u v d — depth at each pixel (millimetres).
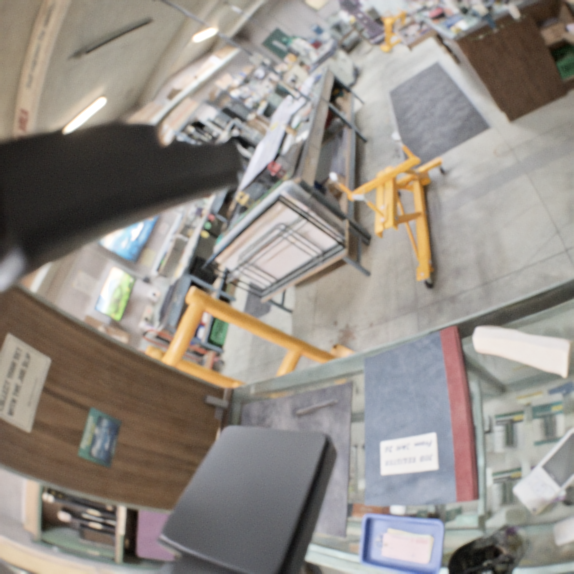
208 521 50
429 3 1945
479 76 1534
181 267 3494
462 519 679
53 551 1228
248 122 5145
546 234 1342
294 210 1766
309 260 2317
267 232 2064
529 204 1477
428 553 375
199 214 3902
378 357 624
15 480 1492
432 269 1787
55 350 605
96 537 1760
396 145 2731
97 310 2701
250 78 6419
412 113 2790
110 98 2675
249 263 2379
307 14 6462
